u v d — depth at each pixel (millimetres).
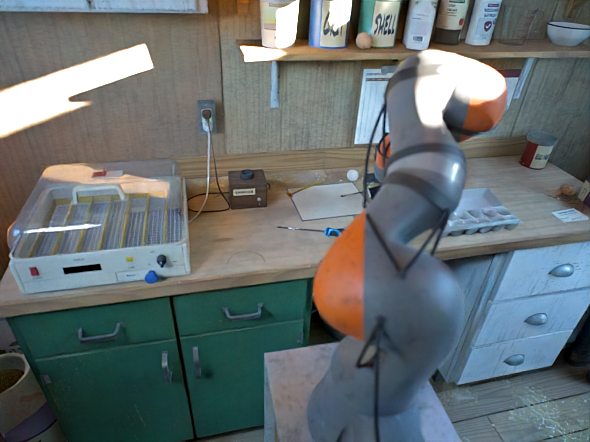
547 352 1771
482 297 1477
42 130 1330
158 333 1177
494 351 1663
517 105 1702
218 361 1305
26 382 1276
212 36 1292
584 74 1693
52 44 1205
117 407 1315
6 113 1278
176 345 1221
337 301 633
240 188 1326
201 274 1099
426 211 674
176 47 1286
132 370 1236
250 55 1149
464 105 750
